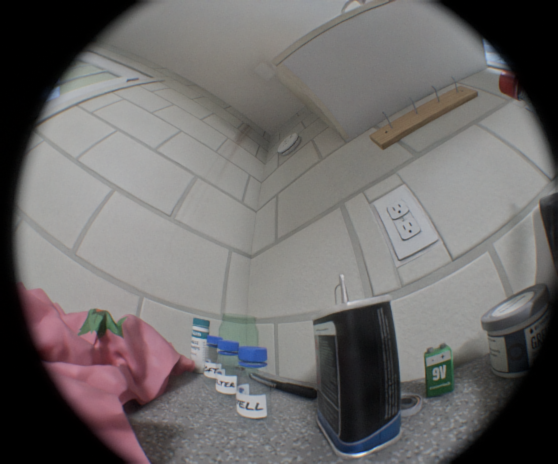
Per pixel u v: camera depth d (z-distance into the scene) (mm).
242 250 466
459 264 104
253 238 521
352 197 288
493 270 59
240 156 686
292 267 330
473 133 90
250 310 369
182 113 467
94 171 139
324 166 401
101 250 143
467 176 109
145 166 283
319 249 297
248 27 342
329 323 83
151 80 306
